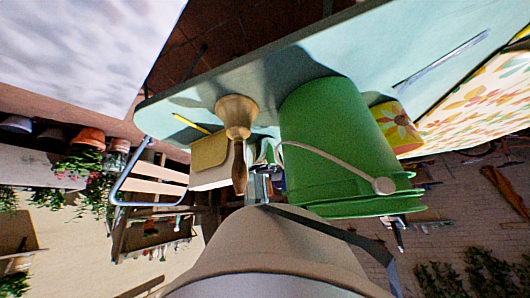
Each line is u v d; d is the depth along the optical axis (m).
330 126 0.176
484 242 2.019
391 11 0.146
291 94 0.230
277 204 0.076
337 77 0.207
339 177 0.152
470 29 0.170
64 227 1.357
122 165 1.566
